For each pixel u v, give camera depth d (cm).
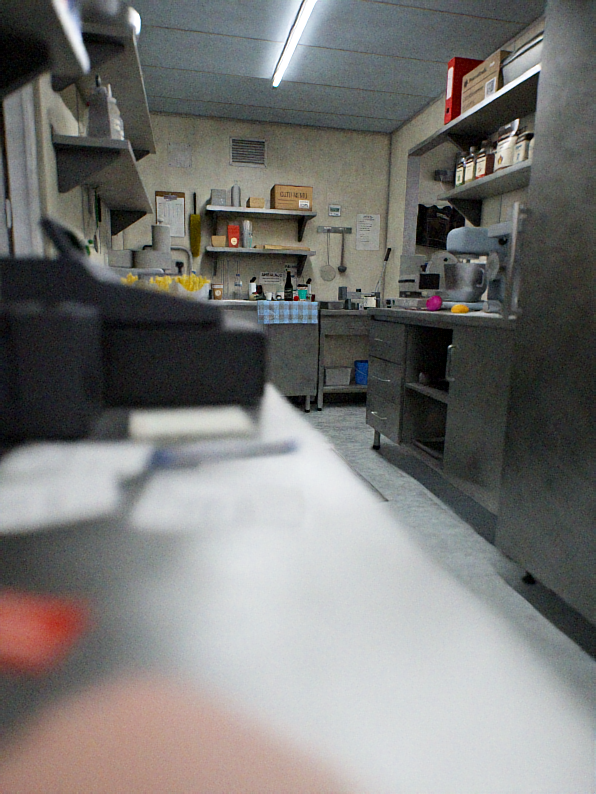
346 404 466.0
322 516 34.3
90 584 25.7
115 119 208.1
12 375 47.5
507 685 19.5
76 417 49.2
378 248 454.8
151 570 27.1
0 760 15.2
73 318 47.6
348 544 30.5
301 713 18.0
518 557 164.9
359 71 321.0
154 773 14.7
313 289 449.7
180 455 44.6
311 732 17.2
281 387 416.0
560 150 143.2
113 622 22.8
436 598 25.1
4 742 16.6
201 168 412.9
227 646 21.4
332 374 441.8
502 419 187.6
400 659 20.8
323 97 363.8
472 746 16.8
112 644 21.3
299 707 18.3
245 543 30.3
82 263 63.8
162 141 403.4
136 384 66.1
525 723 17.8
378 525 33.1
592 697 125.3
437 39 279.6
